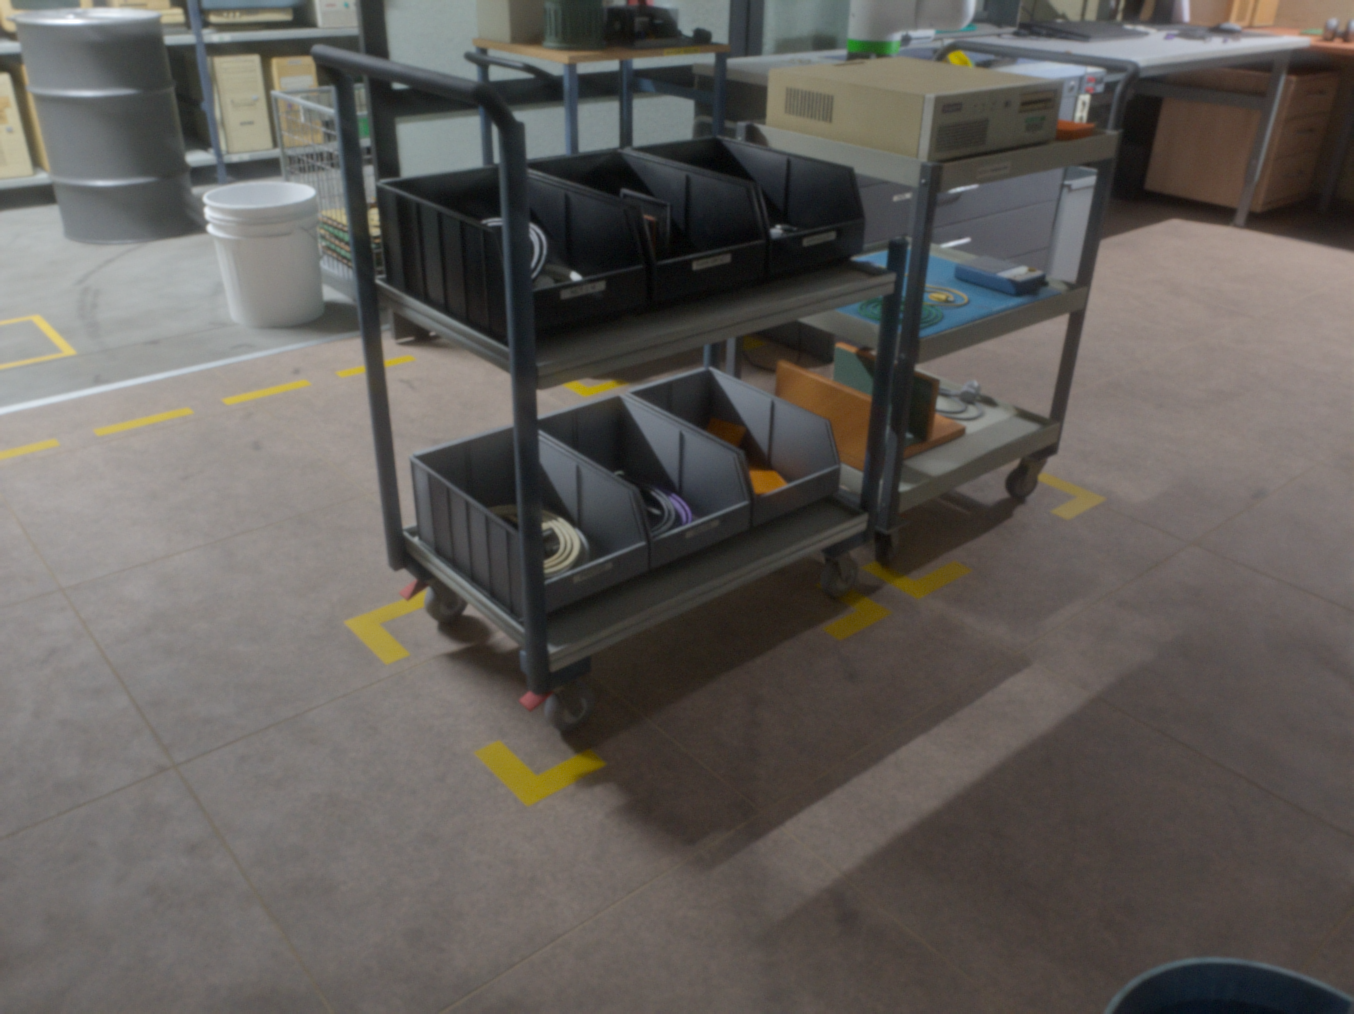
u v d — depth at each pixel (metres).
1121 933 1.382
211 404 2.750
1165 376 3.060
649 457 1.999
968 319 2.018
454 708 1.738
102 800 1.545
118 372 2.920
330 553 2.139
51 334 3.156
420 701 1.751
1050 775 1.633
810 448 1.988
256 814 1.528
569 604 1.697
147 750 1.637
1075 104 3.370
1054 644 1.926
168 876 1.429
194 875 1.431
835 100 1.892
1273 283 3.864
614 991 1.292
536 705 1.618
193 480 2.392
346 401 2.785
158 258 3.835
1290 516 2.358
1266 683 1.841
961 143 1.822
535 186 1.627
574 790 1.583
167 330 3.207
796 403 2.198
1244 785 1.623
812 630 1.947
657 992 1.292
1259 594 2.083
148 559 2.106
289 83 4.851
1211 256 4.155
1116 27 4.067
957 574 2.121
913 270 1.821
